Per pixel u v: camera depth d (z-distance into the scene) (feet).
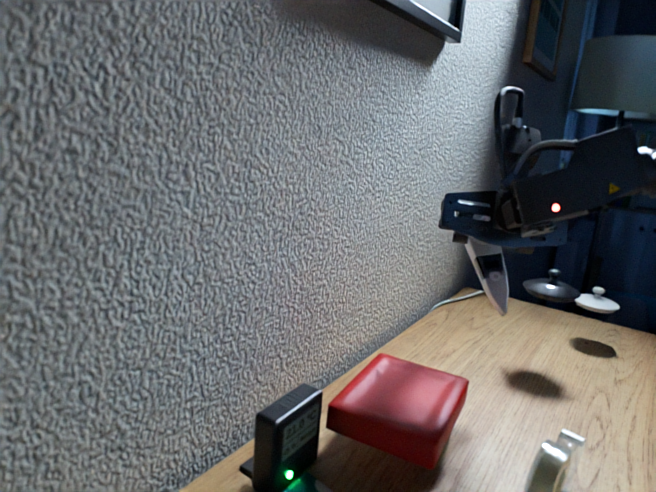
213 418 1.633
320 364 2.181
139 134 1.181
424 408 1.648
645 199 12.422
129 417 1.330
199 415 1.571
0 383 1.015
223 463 1.612
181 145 1.294
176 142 1.279
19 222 0.986
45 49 0.958
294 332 1.947
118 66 1.098
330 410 1.613
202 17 1.264
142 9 1.117
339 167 1.978
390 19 2.080
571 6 5.439
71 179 1.061
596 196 1.405
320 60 1.727
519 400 2.162
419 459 1.485
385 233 2.471
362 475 1.613
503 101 3.810
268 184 1.628
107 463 1.296
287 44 1.563
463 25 2.793
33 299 1.042
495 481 1.631
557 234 1.862
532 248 1.989
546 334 2.939
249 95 1.468
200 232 1.416
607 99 5.534
